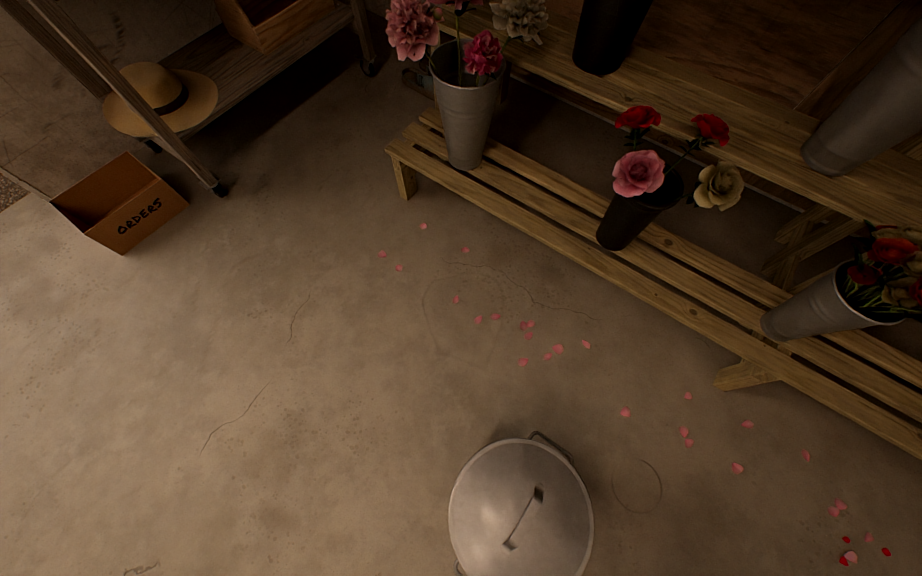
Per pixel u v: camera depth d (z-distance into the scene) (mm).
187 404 1125
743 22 1114
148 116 1063
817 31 1037
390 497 1030
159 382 1151
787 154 851
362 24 1497
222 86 1300
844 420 1130
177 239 1364
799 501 1039
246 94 1301
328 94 1690
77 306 1251
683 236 1397
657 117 797
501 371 1179
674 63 969
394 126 1613
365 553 976
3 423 1097
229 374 1164
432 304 1270
